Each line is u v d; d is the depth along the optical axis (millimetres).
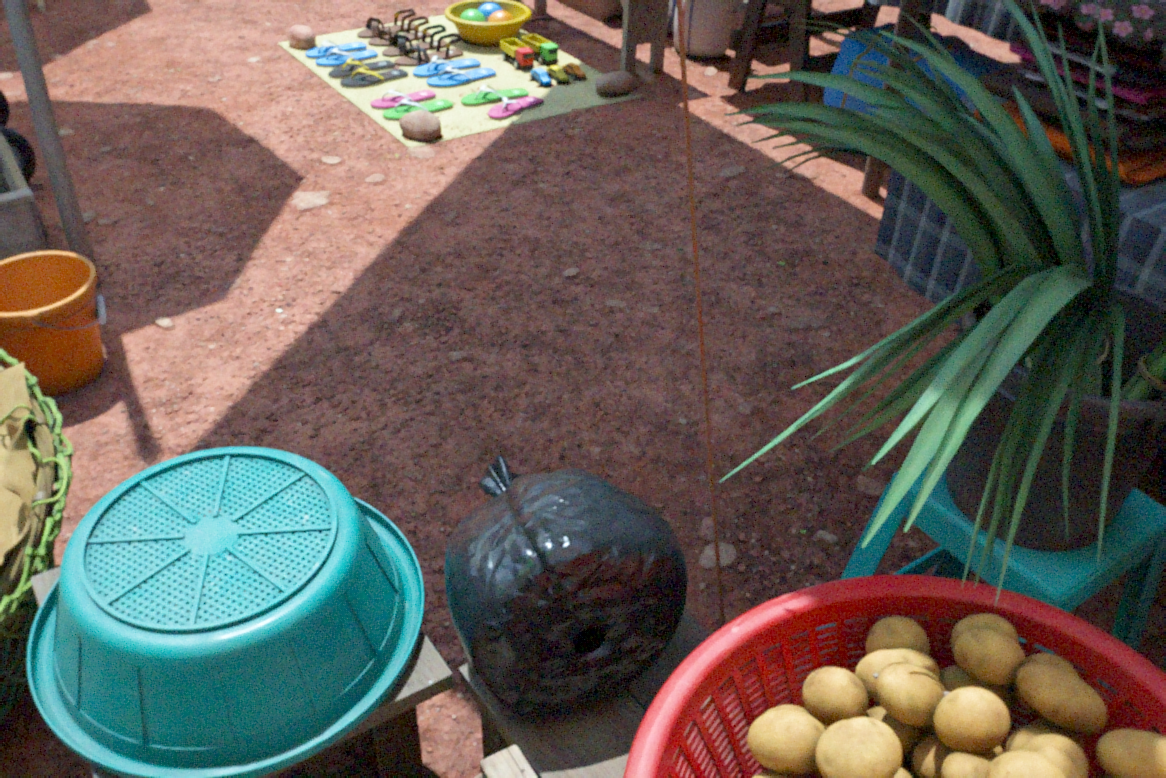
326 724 1059
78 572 1042
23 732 1471
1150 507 1260
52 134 2201
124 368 2196
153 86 3530
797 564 1798
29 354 2019
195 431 2037
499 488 1247
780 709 916
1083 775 811
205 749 1008
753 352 2322
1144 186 1361
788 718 850
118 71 3642
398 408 2116
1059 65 1391
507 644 1003
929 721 864
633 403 2160
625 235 2743
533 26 4156
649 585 1034
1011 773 773
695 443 2060
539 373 2233
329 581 1049
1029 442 833
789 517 1896
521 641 1006
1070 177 1373
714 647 967
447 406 2130
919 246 1582
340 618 1058
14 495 1439
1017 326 823
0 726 1476
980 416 1152
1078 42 1345
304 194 2874
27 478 1412
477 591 1004
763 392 2203
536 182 2988
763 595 1737
